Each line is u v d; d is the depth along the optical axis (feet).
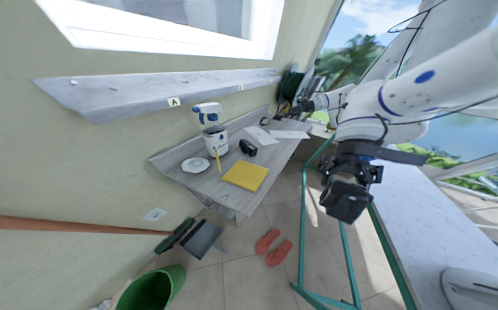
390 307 2.360
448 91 0.592
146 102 0.853
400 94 0.713
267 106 2.964
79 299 1.570
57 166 0.791
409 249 1.126
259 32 1.915
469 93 0.576
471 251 1.160
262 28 1.866
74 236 1.107
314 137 4.120
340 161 0.940
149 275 2.061
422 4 1.372
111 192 1.160
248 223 3.294
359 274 2.693
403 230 1.255
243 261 2.686
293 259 2.791
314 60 3.936
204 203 2.856
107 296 2.037
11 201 0.719
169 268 2.111
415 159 0.697
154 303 2.015
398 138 1.764
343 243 2.810
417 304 0.882
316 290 2.446
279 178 4.609
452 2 1.067
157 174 1.489
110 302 2.086
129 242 1.749
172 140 1.396
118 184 1.172
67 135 0.755
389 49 1.693
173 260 2.596
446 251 1.141
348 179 4.893
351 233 3.334
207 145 1.498
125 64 0.789
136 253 2.038
